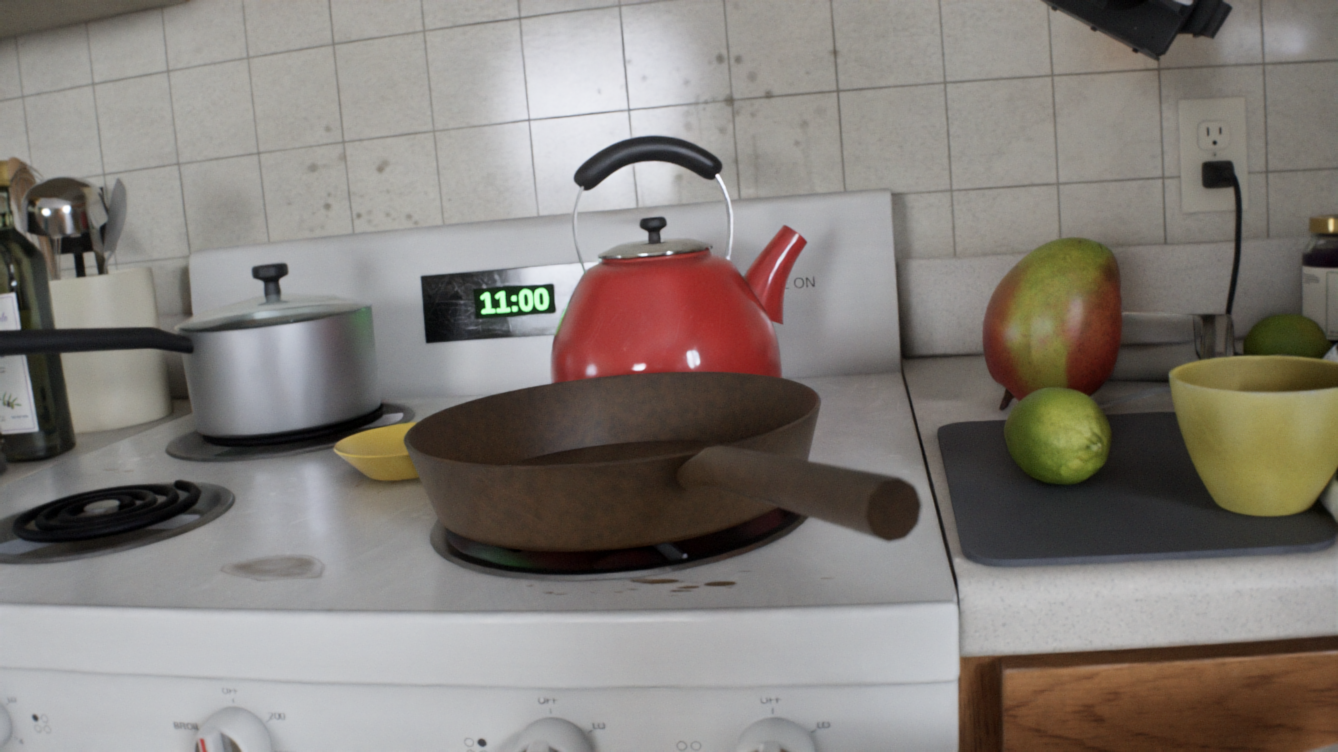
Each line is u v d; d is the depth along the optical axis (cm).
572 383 76.6
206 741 52.2
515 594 53.5
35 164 123.3
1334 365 54.3
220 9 116.1
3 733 57.7
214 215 120.6
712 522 55.9
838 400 92.5
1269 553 48.5
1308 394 48.6
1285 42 99.7
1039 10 103.1
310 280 112.1
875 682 48.7
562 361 87.0
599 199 113.4
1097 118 104.1
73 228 95.2
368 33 114.0
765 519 66.8
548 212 114.5
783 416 69.9
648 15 109.1
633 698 51.5
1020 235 107.4
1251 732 52.0
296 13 114.8
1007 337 79.0
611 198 113.2
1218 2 66.5
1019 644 49.4
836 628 48.5
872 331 103.2
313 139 117.1
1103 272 77.8
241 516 71.3
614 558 67.7
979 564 51.9
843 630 48.4
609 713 51.9
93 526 67.8
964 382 95.3
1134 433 71.2
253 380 89.9
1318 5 98.5
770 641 49.1
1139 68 102.5
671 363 82.5
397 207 117.0
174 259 122.4
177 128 119.4
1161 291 103.9
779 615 48.8
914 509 35.9
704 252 88.5
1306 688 51.1
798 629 48.7
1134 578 48.5
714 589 52.1
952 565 53.1
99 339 83.9
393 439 84.5
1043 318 77.3
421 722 53.7
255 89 117.1
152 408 109.8
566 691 52.0
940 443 73.6
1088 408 59.2
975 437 74.3
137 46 118.4
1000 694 54.5
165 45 117.9
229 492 76.8
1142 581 48.4
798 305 104.1
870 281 102.8
